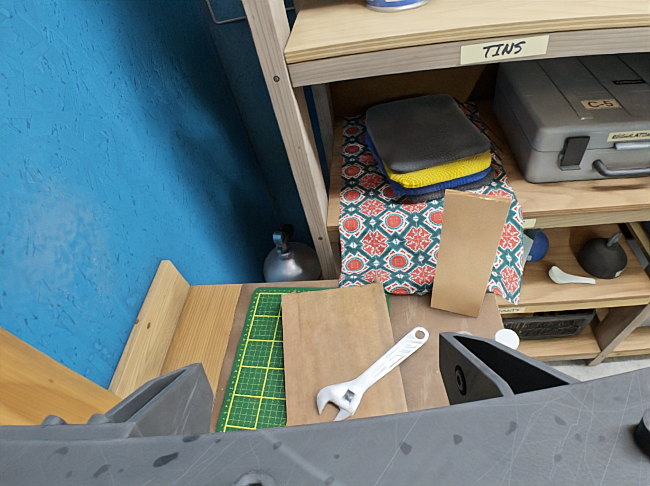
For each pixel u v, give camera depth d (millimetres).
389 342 563
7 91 396
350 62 504
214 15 938
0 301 377
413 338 554
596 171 699
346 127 1014
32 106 431
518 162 780
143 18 669
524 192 733
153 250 675
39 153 441
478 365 75
